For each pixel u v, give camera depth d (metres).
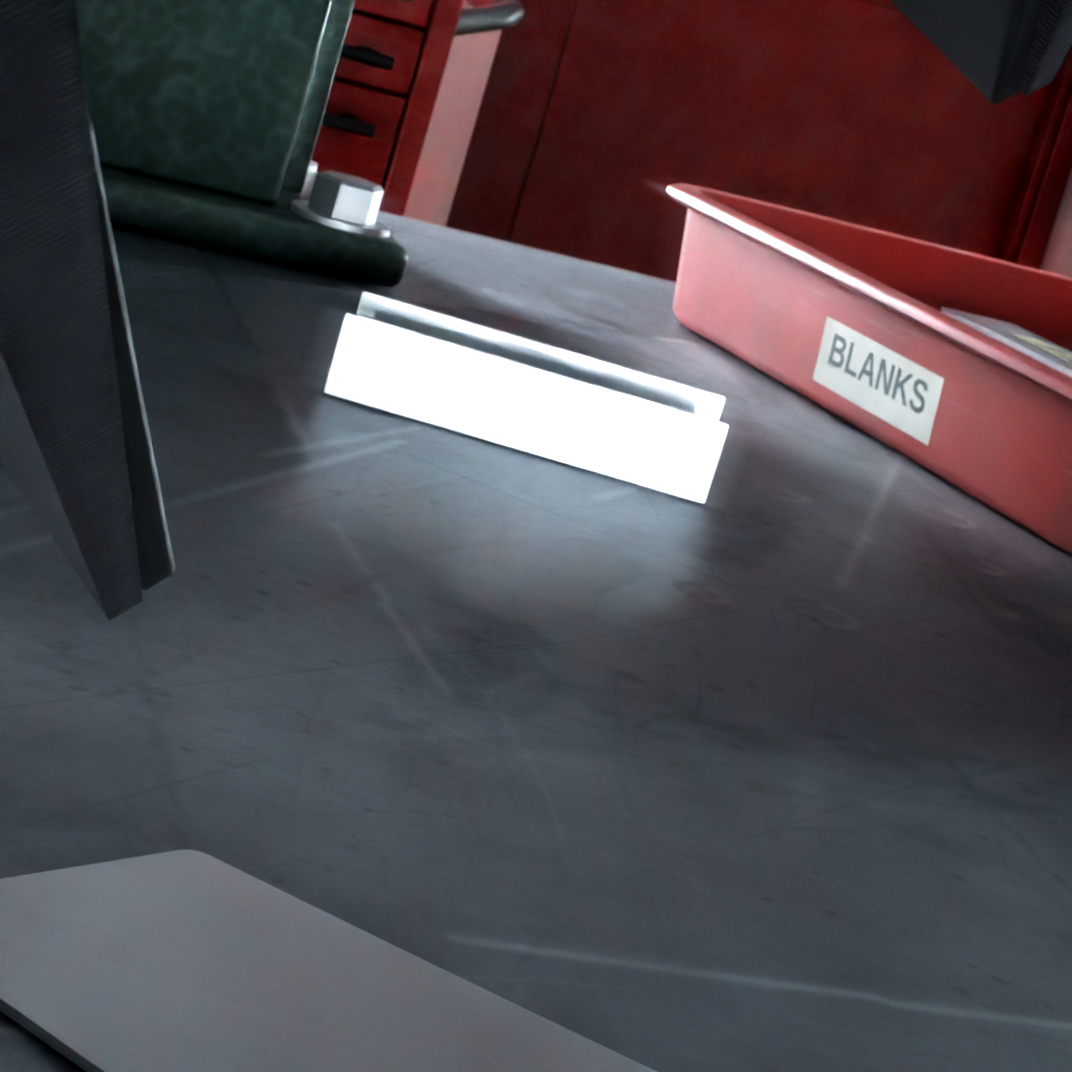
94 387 0.101
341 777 0.360
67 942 0.282
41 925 0.284
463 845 0.349
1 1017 0.265
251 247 0.723
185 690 0.375
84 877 0.300
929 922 0.370
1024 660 0.535
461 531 0.506
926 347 0.704
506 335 0.615
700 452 0.585
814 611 0.524
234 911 0.303
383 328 0.583
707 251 0.808
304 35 0.729
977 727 0.476
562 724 0.410
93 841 0.315
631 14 3.708
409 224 0.872
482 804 0.366
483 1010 0.296
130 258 0.677
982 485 0.679
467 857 0.345
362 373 0.585
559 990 0.312
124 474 0.108
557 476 0.575
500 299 0.778
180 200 0.715
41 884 0.294
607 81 3.728
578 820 0.370
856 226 0.857
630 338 0.777
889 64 3.838
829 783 0.419
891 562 0.587
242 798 0.342
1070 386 0.639
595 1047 0.295
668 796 0.391
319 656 0.408
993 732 0.476
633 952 0.330
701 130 3.789
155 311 0.622
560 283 0.841
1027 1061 0.331
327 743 0.371
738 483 0.622
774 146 3.827
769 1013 0.323
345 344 0.584
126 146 0.725
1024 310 0.891
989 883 0.394
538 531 0.523
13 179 0.085
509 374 0.583
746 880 0.366
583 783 0.386
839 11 3.792
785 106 3.813
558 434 0.586
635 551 0.530
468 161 3.711
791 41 3.786
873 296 0.714
